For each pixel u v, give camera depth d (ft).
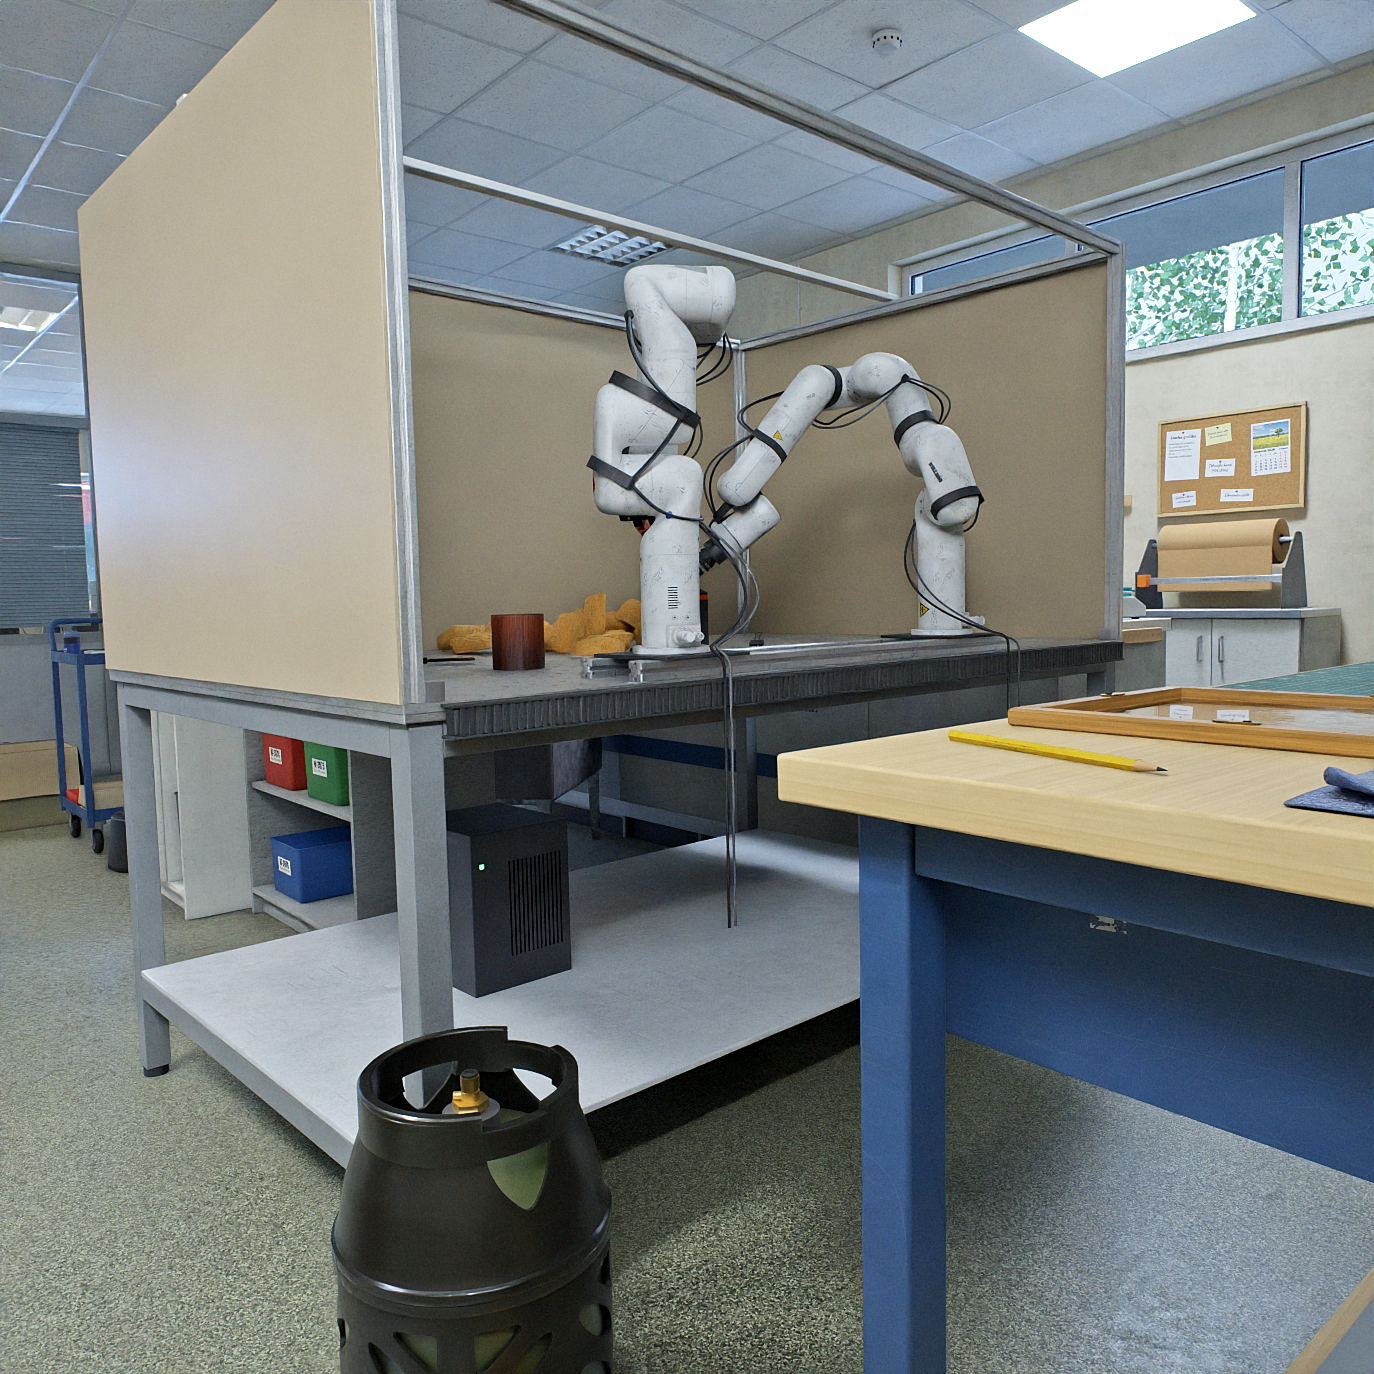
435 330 9.016
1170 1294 5.029
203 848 11.420
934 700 10.642
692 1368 4.614
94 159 15.424
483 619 9.447
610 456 5.412
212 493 5.725
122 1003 9.005
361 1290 3.627
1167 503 15.545
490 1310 3.552
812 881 9.437
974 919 2.264
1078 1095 7.018
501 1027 4.359
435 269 20.880
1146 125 15.029
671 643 5.542
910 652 6.752
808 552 10.911
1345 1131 1.745
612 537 10.377
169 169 5.870
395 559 4.324
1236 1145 6.352
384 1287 3.574
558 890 7.228
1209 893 1.696
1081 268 8.618
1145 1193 5.870
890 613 10.217
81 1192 6.105
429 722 4.494
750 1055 7.732
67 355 27.341
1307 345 14.102
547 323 9.768
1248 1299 4.983
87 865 13.859
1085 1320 4.863
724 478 7.110
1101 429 8.587
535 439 9.734
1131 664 10.439
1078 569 8.808
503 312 9.453
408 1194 3.609
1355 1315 3.791
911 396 7.108
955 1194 5.899
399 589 4.342
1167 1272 5.191
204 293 5.616
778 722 12.311
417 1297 3.534
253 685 5.486
